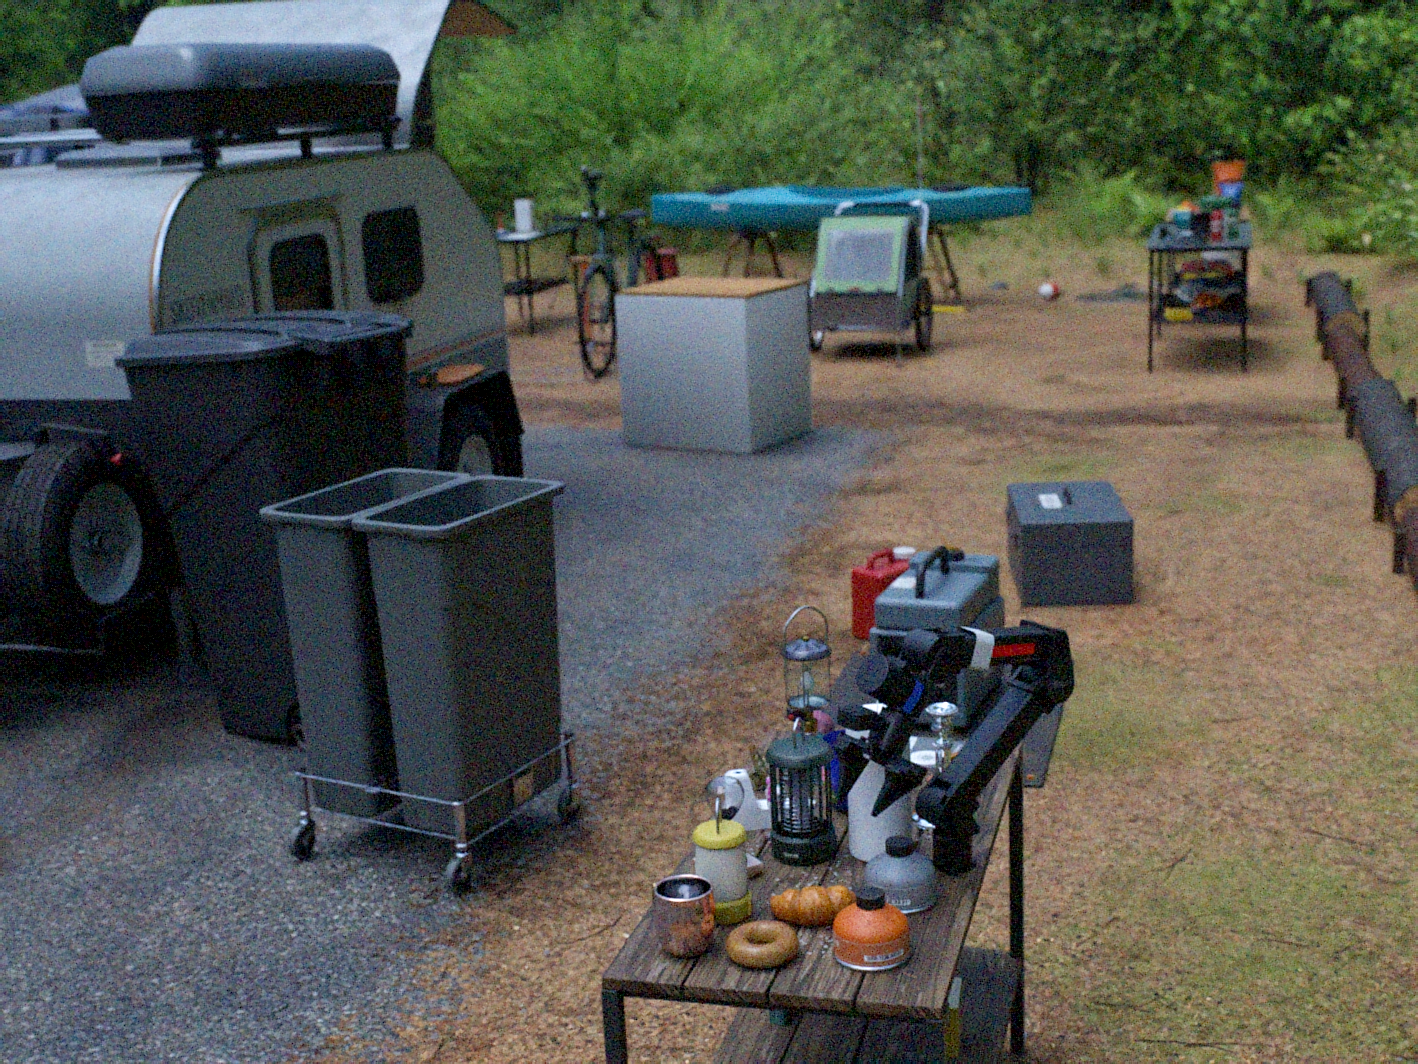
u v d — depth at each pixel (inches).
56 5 990.68
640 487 332.75
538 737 177.69
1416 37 596.25
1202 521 289.88
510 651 172.07
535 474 347.97
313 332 198.57
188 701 226.35
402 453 211.01
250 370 193.24
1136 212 662.82
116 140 233.43
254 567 202.14
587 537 298.20
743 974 100.00
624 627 248.39
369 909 166.53
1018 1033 136.87
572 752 182.81
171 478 205.10
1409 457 286.68
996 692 214.56
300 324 199.34
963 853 110.80
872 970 99.39
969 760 110.83
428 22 295.81
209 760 205.87
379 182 271.82
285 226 244.83
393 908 166.51
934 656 106.49
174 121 228.42
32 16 996.89
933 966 99.90
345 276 261.26
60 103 529.32
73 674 239.22
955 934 103.45
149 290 216.51
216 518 203.45
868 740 107.08
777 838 113.50
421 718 167.75
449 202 296.40
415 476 184.94
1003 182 773.47
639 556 284.85
